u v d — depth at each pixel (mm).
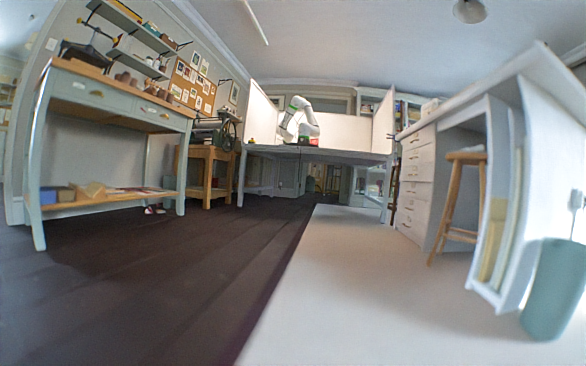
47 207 413
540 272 264
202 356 311
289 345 396
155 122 1132
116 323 295
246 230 1399
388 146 2138
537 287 256
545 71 230
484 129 951
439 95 3218
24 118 340
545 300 200
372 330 454
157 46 1335
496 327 319
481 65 1805
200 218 1546
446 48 1823
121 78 764
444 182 1100
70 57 455
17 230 296
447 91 2954
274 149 2141
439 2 1129
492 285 473
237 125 3678
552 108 301
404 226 1517
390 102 2062
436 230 1117
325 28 2081
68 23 389
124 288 448
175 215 1467
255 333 426
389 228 1798
